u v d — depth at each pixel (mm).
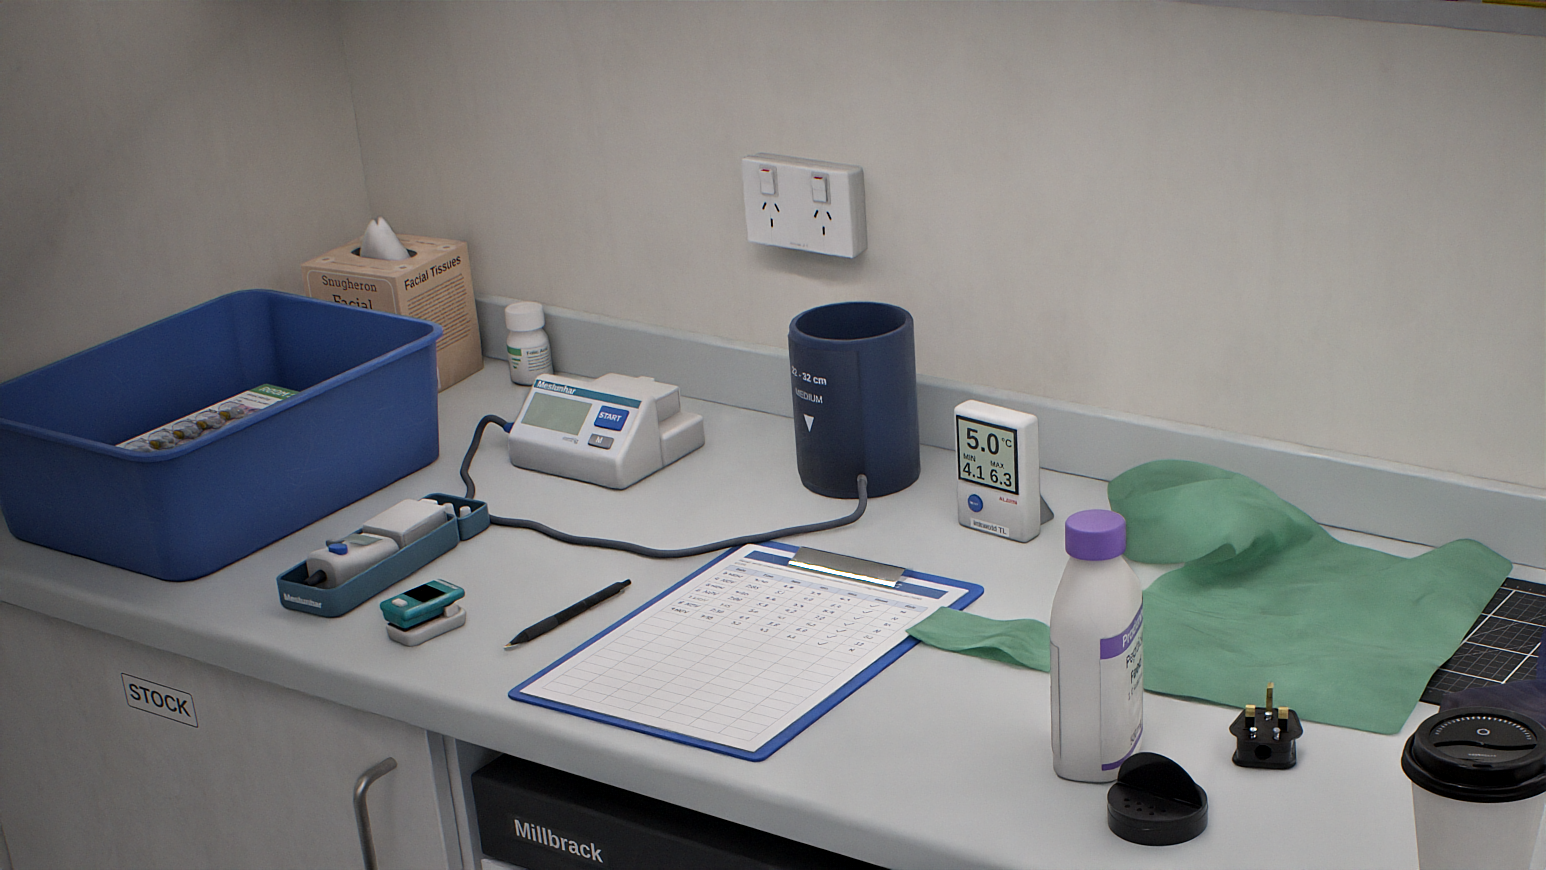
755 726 1848
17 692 2276
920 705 1873
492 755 2040
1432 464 2054
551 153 2424
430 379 2284
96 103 2286
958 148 2169
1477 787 1510
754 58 2245
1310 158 1994
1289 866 1655
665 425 2298
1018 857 1681
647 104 2334
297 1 2448
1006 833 1709
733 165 2310
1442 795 1520
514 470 2304
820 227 2257
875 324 2226
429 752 1992
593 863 1950
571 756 1868
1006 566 2075
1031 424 2065
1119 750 1748
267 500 2162
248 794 2149
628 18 2302
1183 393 2154
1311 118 1979
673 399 2314
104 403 2293
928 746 1818
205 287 2441
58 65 2243
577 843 1950
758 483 2250
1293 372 2087
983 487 2110
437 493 2208
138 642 2105
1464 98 1904
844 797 1761
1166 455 2167
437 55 2448
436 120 2487
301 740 2075
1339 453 2087
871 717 1861
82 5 2249
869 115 2204
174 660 2123
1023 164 2141
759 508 2202
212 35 2374
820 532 2152
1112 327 2164
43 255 2279
